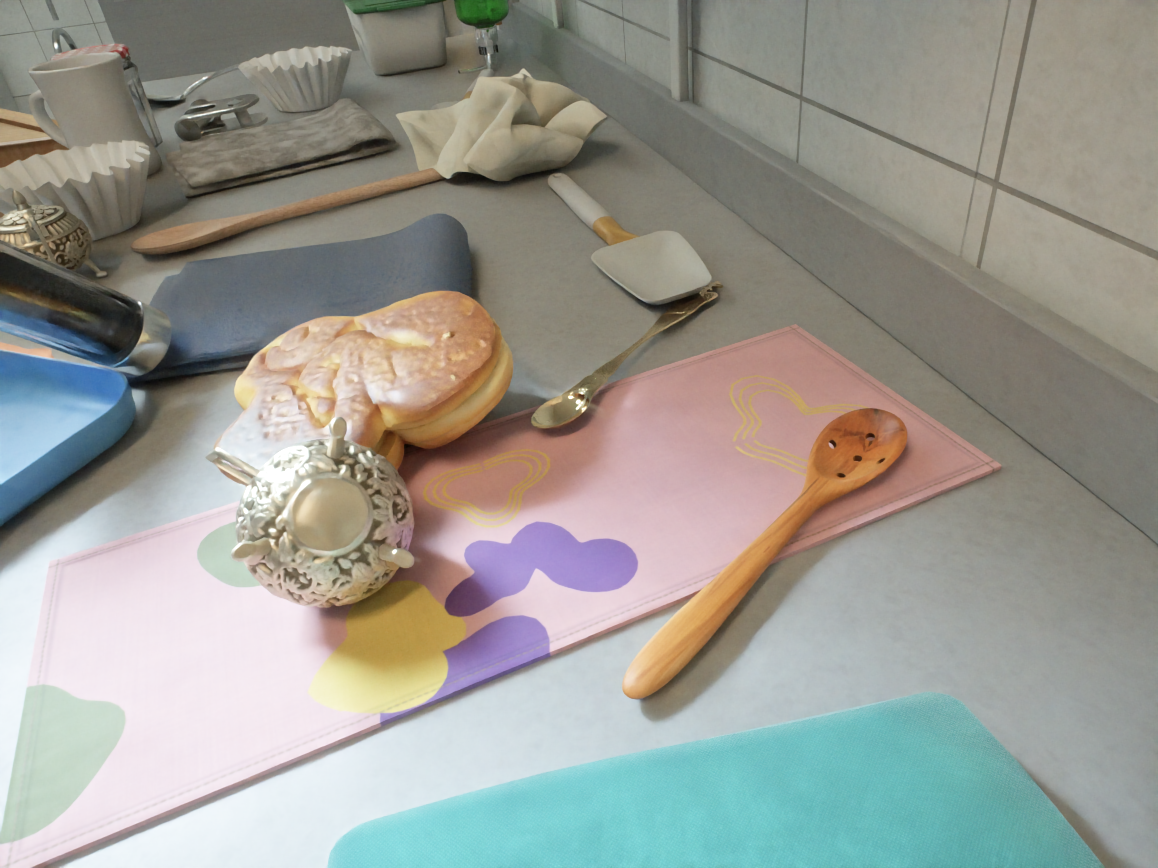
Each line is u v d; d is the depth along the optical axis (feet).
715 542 1.154
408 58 3.988
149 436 1.525
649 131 2.666
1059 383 1.187
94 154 2.605
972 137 1.345
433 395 1.239
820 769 0.801
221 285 1.894
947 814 0.750
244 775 0.917
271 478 1.027
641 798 0.794
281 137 2.959
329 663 1.037
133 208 2.460
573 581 1.116
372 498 1.047
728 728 0.922
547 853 0.758
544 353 1.650
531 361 1.628
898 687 0.946
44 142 3.881
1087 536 1.113
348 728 0.956
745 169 2.035
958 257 1.406
